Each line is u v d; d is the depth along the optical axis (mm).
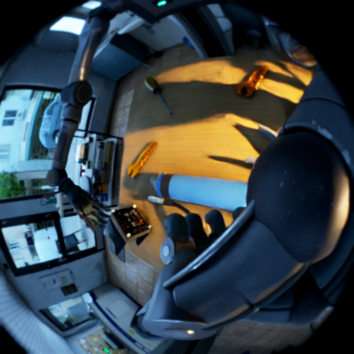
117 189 1896
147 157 368
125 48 848
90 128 1691
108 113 1861
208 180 227
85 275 2076
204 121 259
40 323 710
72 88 245
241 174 227
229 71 188
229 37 377
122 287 2292
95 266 2289
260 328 636
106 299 1899
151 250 399
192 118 275
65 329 1398
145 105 359
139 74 1448
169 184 267
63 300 1547
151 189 373
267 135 177
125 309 1774
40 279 1193
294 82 88
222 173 252
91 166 1499
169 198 286
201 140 270
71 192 378
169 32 708
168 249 72
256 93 169
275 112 155
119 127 1777
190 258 62
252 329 705
